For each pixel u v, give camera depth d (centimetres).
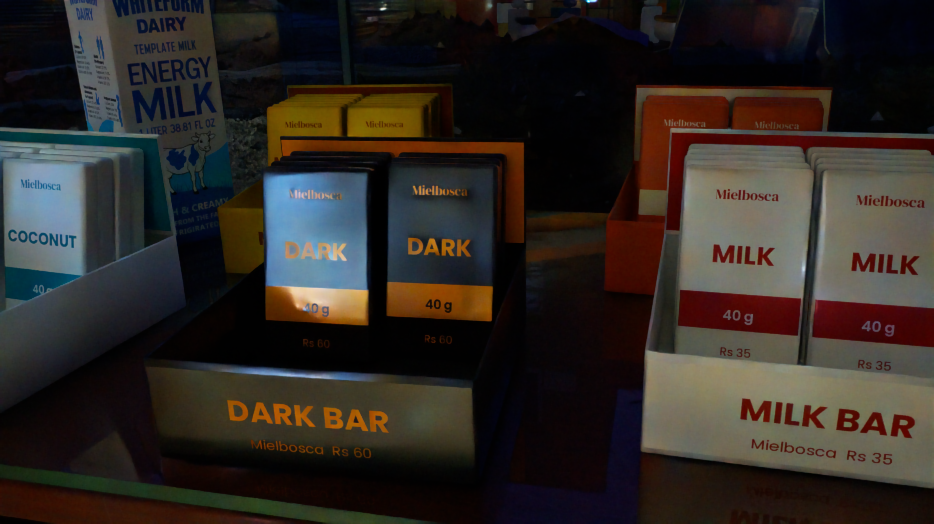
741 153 44.2
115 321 47.8
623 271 53.4
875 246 39.4
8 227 48.0
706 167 41.1
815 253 40.4
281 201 43.5
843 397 32.7
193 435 35.9
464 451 33.6
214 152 66.2
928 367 39.3
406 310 44.3
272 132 64.2
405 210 43.6
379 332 45.4
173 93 62.7
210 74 64.4
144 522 35.4
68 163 46.1
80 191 45.9
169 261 51.8
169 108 62.8
